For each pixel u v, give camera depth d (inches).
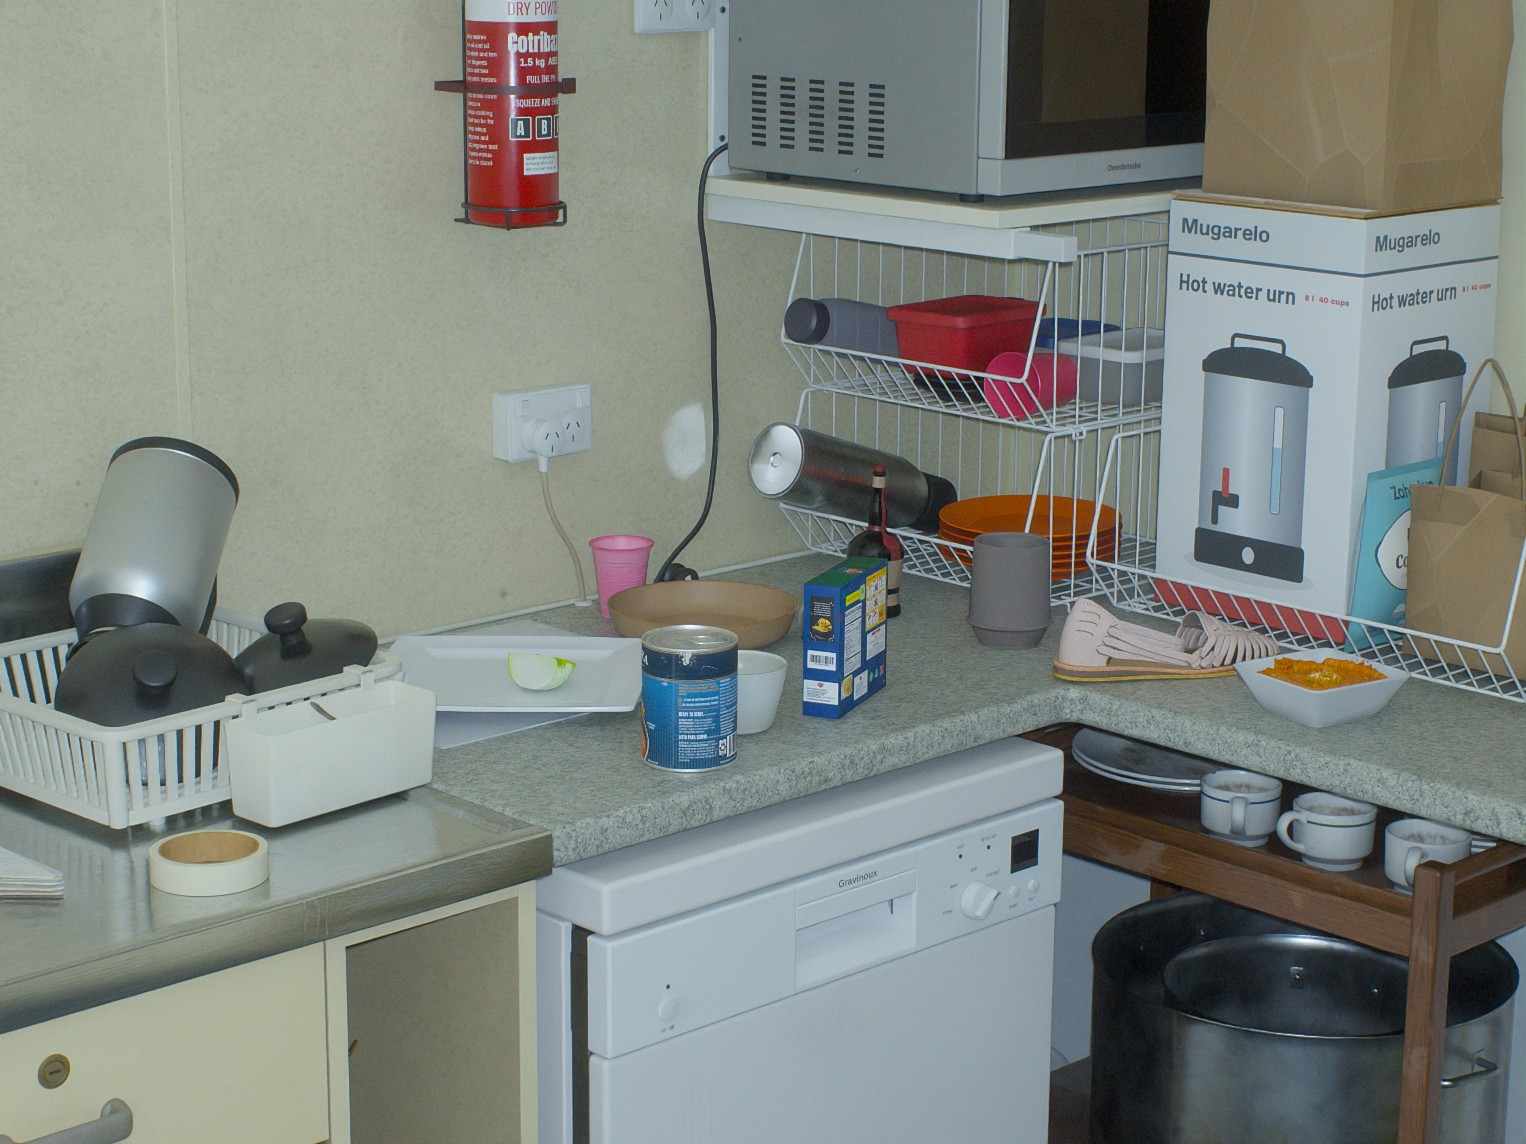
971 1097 112.69
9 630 106.76
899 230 119.27
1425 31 115.04
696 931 100.28
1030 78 114.17
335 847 94.60
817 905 104.35
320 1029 91.59
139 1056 86.99
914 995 109.26
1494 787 101.35
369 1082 104.71
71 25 104.73
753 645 117.33
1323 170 115.83
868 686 111.41
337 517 116.69
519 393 120.67
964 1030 111.68
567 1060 100.31
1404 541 115.47
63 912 88.46
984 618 118.59
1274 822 118.15
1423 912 107.48
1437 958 107.60
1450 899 107.52
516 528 123.29
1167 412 122.49
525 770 102.27
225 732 96.31
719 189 125.45
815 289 133.17
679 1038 100.96
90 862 92.95
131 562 103.14
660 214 125.84
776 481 129.01
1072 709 113.48
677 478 129.24
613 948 97.67
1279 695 108.53
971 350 126.59
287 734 95.24
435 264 117.89
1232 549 121.08
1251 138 118.21
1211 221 119.30
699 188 125.92
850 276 134.61
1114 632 113.67
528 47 113.91
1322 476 117.20
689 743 101.91
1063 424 141.75
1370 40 113.28
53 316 106.26
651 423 127.59
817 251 132.84
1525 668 112.53
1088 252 121.69
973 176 115.10
